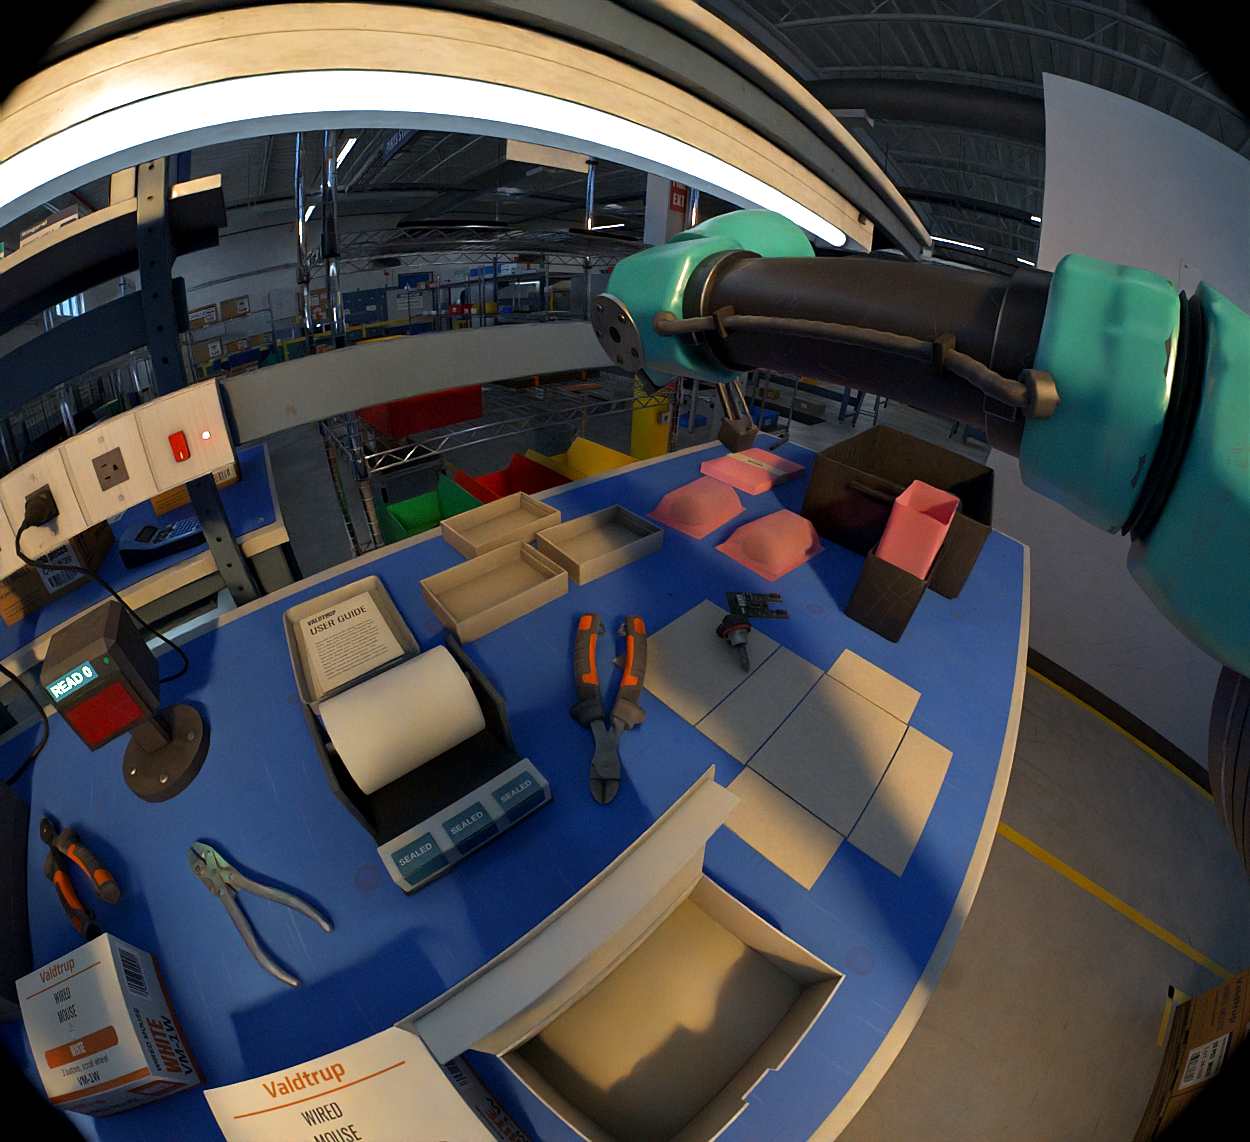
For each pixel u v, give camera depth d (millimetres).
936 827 272
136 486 260
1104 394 57
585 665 385
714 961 207
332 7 62
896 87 1622
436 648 305
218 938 160
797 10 1642
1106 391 57
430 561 549
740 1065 150
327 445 990
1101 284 51
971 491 757
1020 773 1166
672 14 140
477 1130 90
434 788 292
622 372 4701
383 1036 121
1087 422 65
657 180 2159
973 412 106
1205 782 772
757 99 236
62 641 164
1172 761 971
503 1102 128
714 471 814
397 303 6490
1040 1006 482
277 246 6607
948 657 438
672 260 178
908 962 189
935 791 298
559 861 264
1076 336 60
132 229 280
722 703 384
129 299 304
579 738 350
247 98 84
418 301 6735
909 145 3774
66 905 94
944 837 264
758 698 390
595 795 301
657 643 446
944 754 328
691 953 212
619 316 213
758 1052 153
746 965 204
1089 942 567
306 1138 58
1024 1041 416
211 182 302
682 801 154
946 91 1386
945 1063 464
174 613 732
